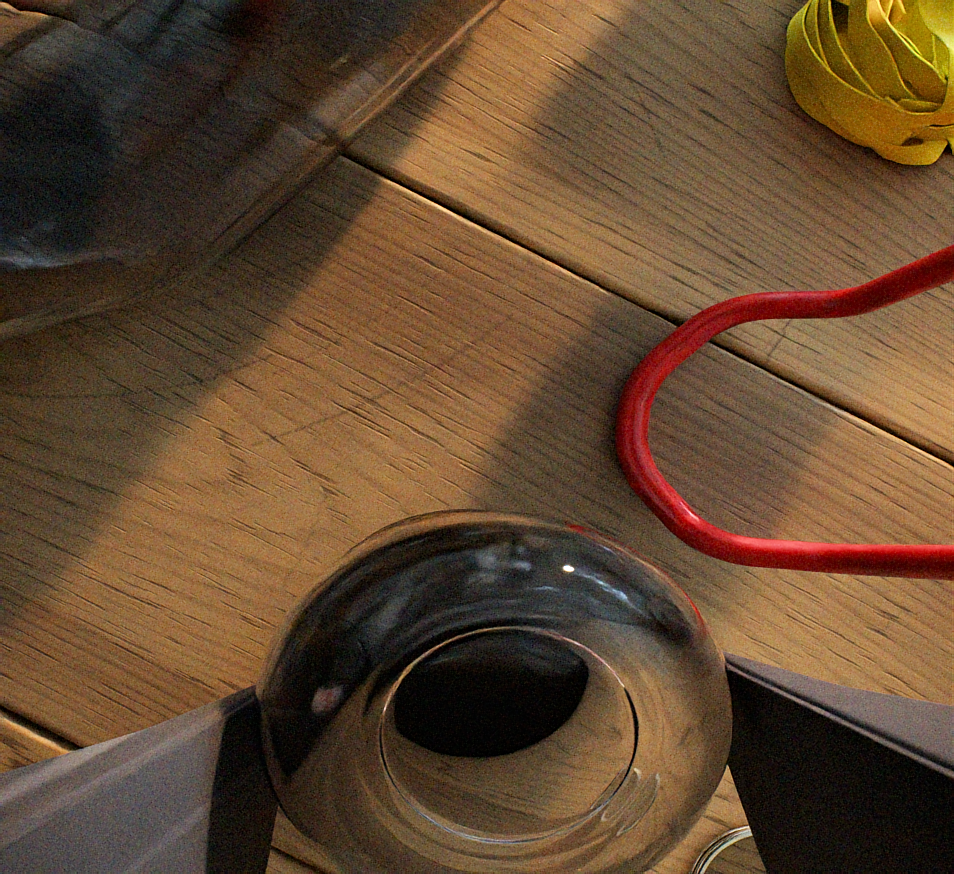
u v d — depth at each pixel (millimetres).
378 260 186
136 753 80
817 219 194
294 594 174
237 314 182
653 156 193
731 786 174
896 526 184
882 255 193
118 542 173
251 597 173
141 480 175
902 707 78
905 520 185
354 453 179
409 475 179
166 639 171
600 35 197
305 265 184
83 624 171
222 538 175
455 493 179
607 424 183
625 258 189
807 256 192
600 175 192
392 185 188
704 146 194
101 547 173
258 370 180
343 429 180
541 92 194
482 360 184
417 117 191
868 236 194
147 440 177
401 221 187
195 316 181
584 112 194
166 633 171
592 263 189
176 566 173
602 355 186
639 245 190
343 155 192
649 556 180
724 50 198
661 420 184
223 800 92
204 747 89
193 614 172
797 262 192
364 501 178
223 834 91
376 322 184
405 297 185
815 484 184
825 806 80
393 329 184
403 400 181
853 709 78
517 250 188
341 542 176
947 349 191
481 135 191
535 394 183
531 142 192
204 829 87
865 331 190
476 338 184
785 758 89
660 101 195
